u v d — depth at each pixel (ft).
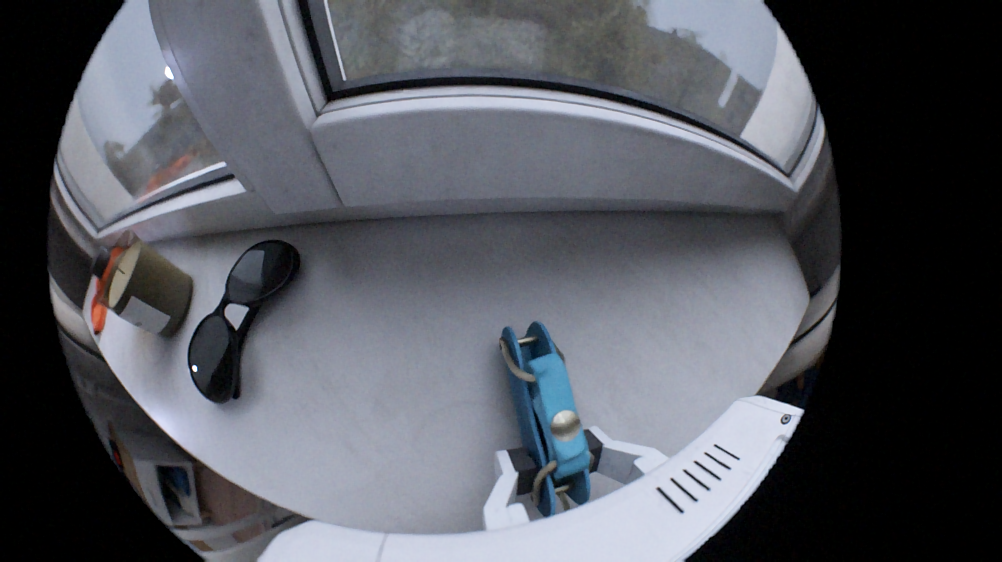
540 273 0.504
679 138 0.299
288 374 0.380
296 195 0.417
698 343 0.347
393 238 0.576
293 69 0.247
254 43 0.175
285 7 0.184
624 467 0.166
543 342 0.336
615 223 0.579
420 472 0.283
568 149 0.351
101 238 0.521
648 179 0.394
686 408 0.268
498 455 0.242
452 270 0.519
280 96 0.248
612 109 0.335
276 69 0.217
